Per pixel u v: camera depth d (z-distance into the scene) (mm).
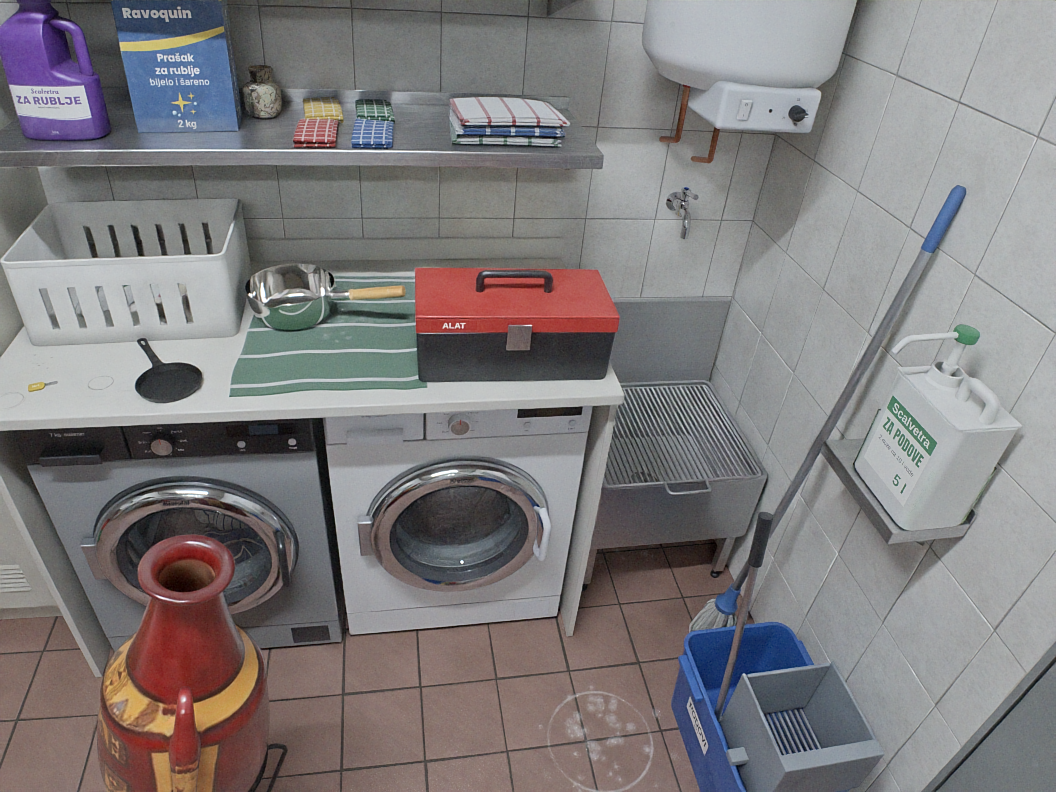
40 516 1551
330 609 1867
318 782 1664
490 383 1497
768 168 1958
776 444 1978
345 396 1424
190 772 989
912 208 1410
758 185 1994
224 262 1470
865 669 1609
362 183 1806
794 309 1861
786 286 1895
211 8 1309
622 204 1962
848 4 1347
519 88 1731
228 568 1025
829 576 1745
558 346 1464
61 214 1625
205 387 1412
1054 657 1110
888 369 1506
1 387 1361
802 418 1844
